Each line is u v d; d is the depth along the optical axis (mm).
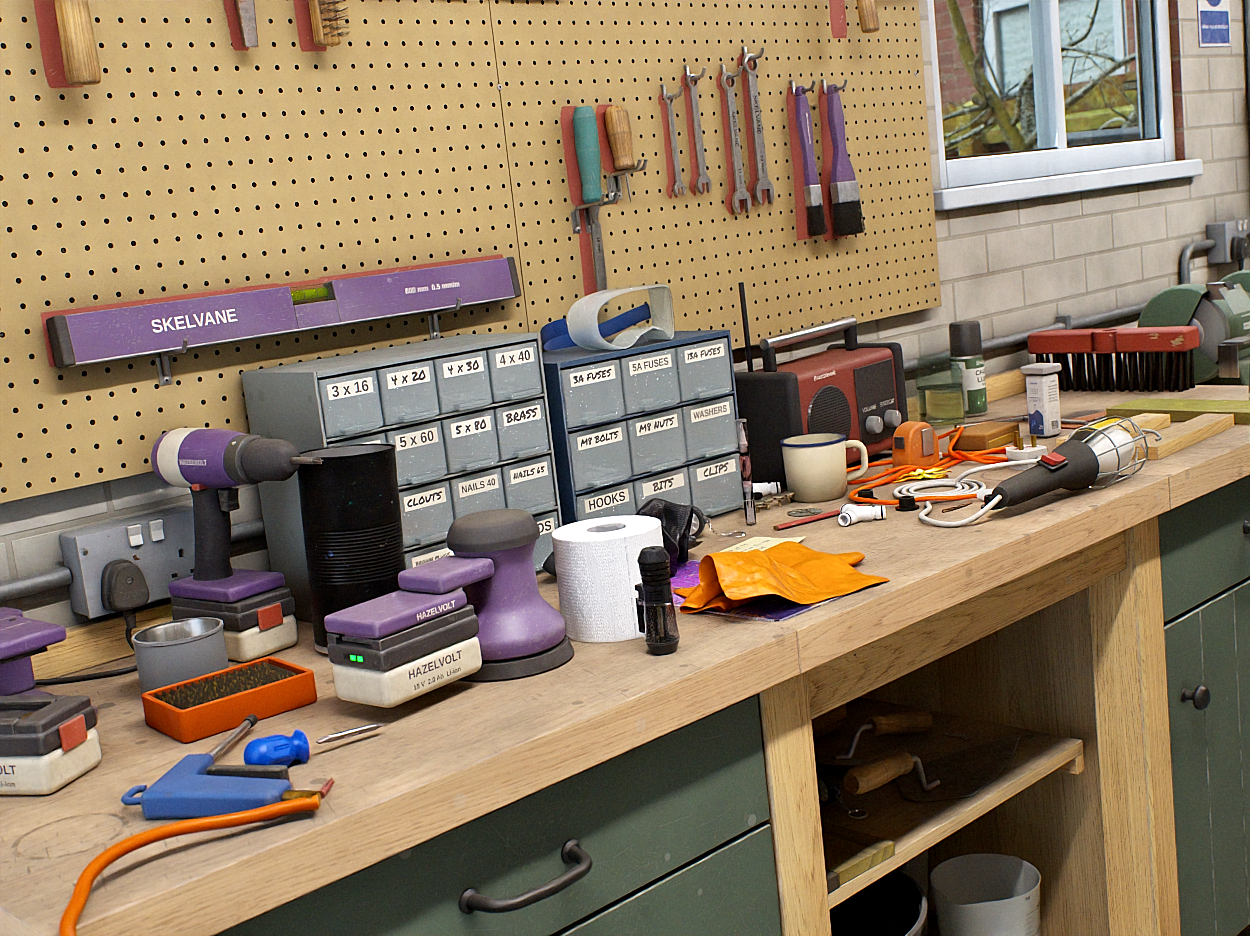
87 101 1549
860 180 2424
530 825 1258
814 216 2302
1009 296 2780
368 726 1252
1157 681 1995
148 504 1639
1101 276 3003
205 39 1635
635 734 1292
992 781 1939
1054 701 2149
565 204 1998
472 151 1889
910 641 1628
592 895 1310
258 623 1534
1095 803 2132
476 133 1892
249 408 1672
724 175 2205
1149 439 2089
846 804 1918
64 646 1560
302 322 1696
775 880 1478
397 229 1817
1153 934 2023
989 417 2548
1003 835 2259
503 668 1375
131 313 1562
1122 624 1967
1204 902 2122
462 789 1166
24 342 1515
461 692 1355
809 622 1453
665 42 2111
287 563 1677
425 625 1304
